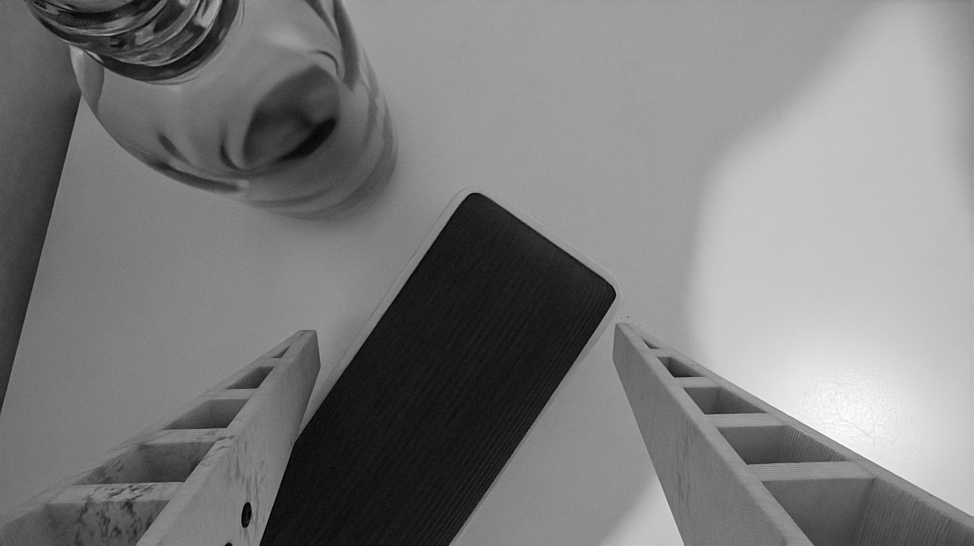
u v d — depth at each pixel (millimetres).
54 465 148
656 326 153
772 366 153
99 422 148
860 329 154
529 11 151
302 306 150
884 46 154
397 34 150
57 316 148
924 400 155
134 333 148
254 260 149
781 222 153
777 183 153
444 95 151
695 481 88
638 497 153
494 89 151
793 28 153
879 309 154
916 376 155
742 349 153
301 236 150
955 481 155
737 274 153
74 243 148
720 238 153
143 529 74
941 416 155
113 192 148
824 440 83
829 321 154
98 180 148
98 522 73
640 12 152
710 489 82
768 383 153
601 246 152
